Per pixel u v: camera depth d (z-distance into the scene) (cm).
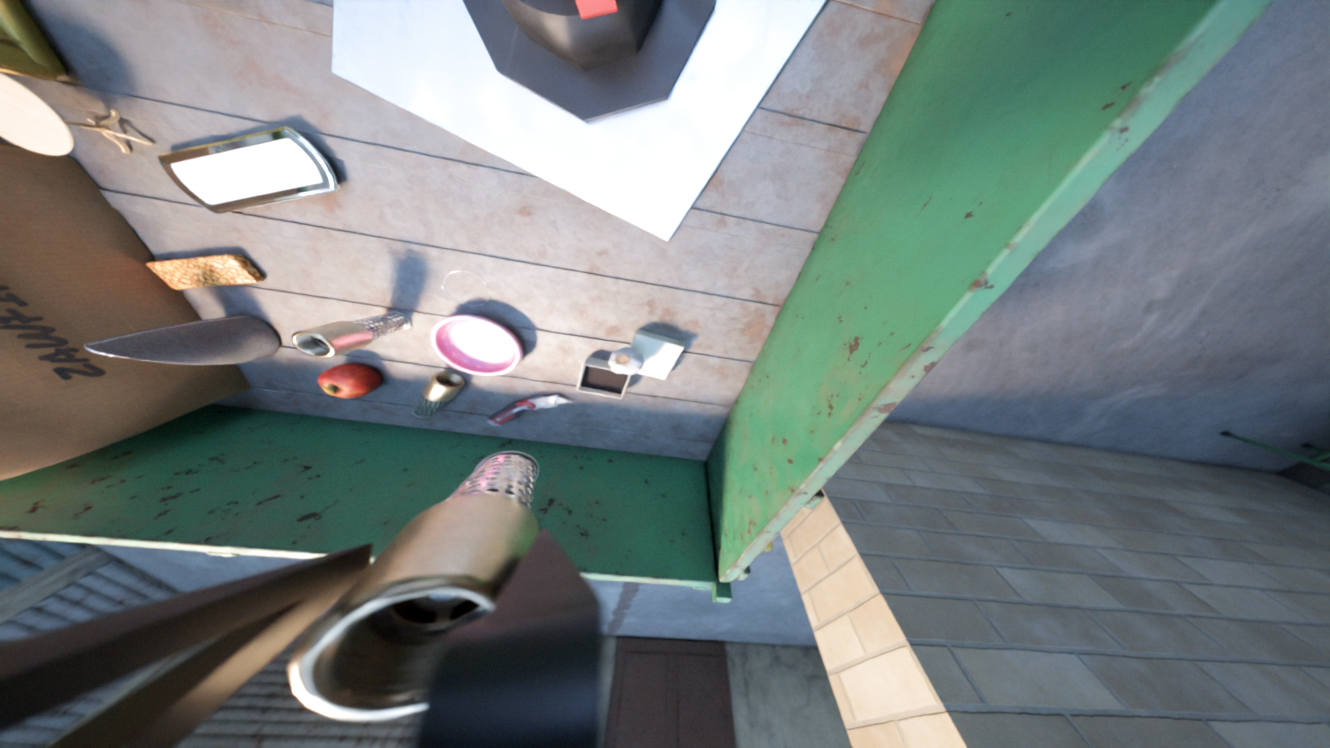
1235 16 11.1
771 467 35.4
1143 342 107.9
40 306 33.8
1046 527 85.5
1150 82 12.2
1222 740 47.2
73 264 35.2
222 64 29.7
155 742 5.5
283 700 243.3
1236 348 109.3
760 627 302.1
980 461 112.7
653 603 263.0
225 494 41.7
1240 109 70.8
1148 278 94.3
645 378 52.5
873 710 55.1
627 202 36.0
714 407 56.2
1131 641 59.3
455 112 31.2
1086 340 107.4
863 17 27.8
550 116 31.4
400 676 7.8
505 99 30.6
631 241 39.3
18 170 31.3
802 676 315.7
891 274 23.9
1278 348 109.2
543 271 41.4
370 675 7.4
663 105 30.9
